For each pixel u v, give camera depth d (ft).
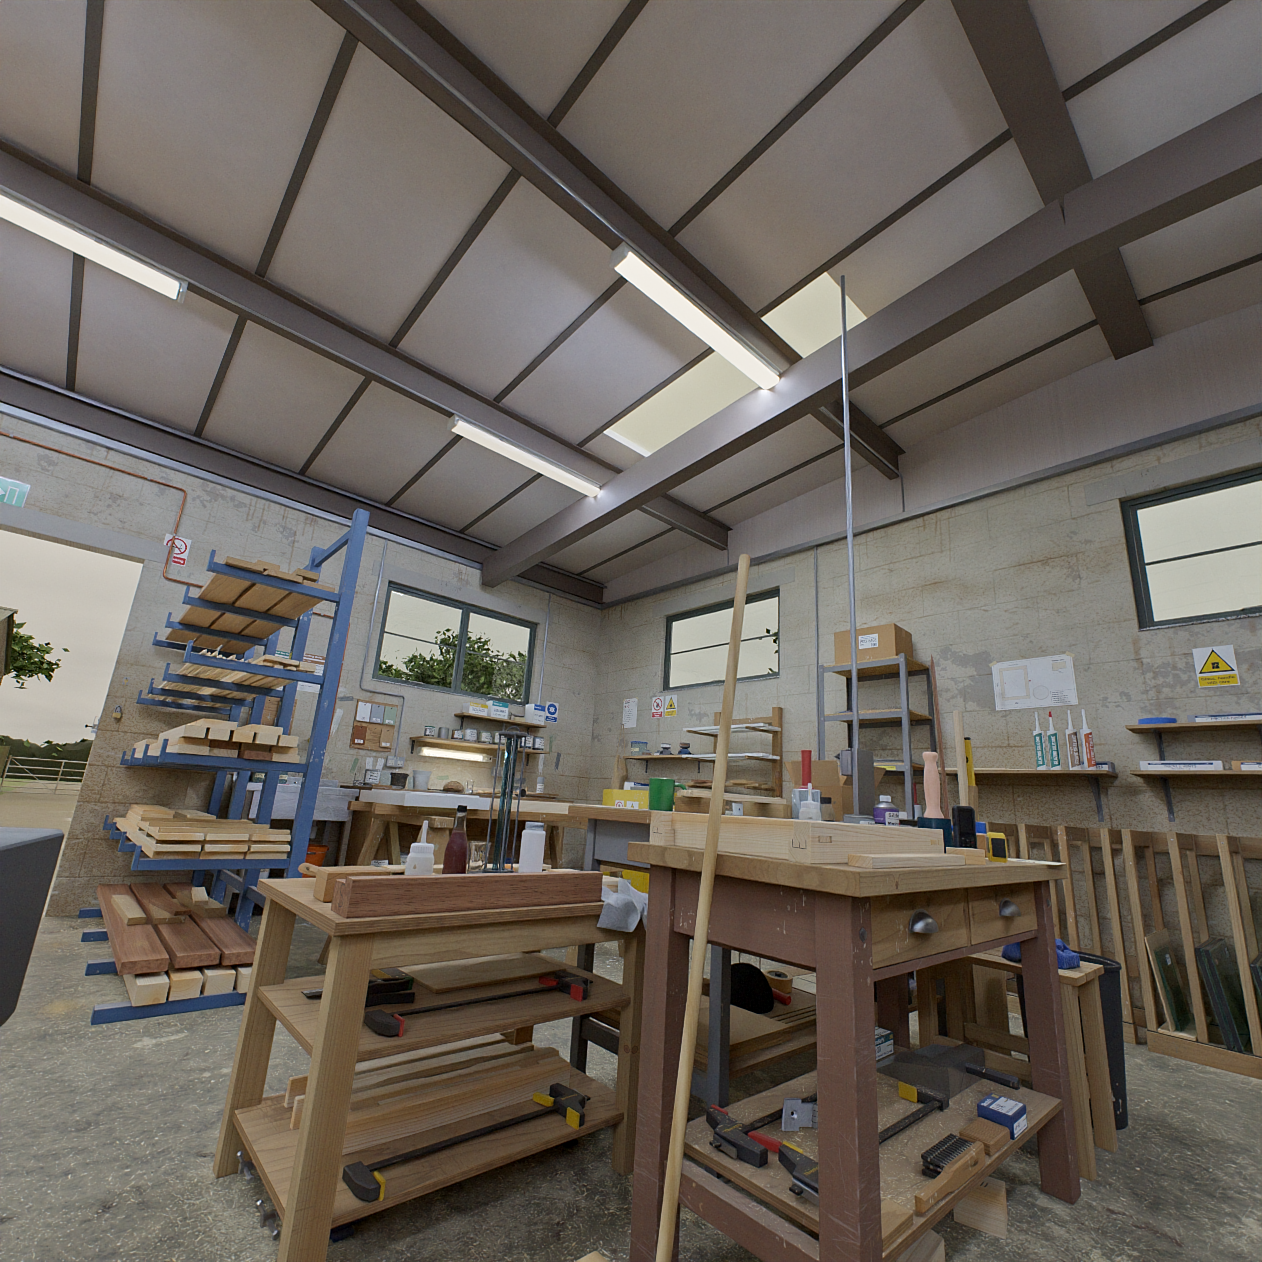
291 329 11.072
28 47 7.681
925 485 14.586
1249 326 10.764
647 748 19.647
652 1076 4.039
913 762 12.972
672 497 17.218
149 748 10.639
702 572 19.519
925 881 3.682
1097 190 8.207
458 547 19.401
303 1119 3.567
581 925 4.914
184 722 14.047
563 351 12.323
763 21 7.354
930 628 13.767
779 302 11.113
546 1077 5.198
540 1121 4.736
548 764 20.492
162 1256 3.728
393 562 17.918
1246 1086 7.472
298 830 8.747
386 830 11.203
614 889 5.687
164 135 8.624
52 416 13.087
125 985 8.467
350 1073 3.669
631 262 9.374
